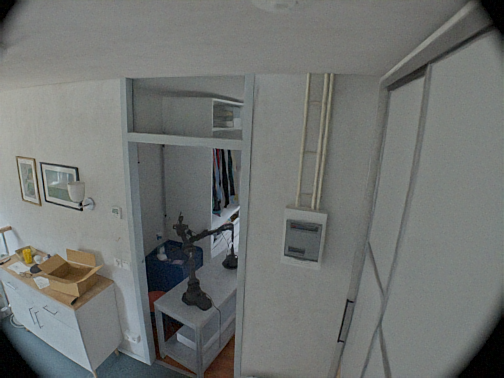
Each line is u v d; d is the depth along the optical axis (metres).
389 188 0.976
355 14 0.493
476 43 0.341
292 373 1.630
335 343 1.479
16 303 1.990
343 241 1.338
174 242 2.845
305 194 1.342
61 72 1.297
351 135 1.220
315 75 1.214
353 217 1.296
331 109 1.224
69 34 0.653
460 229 0.368
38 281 1.836
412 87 0.786
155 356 2.163
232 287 2.281
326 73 1.171
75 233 2.027
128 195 1.725
